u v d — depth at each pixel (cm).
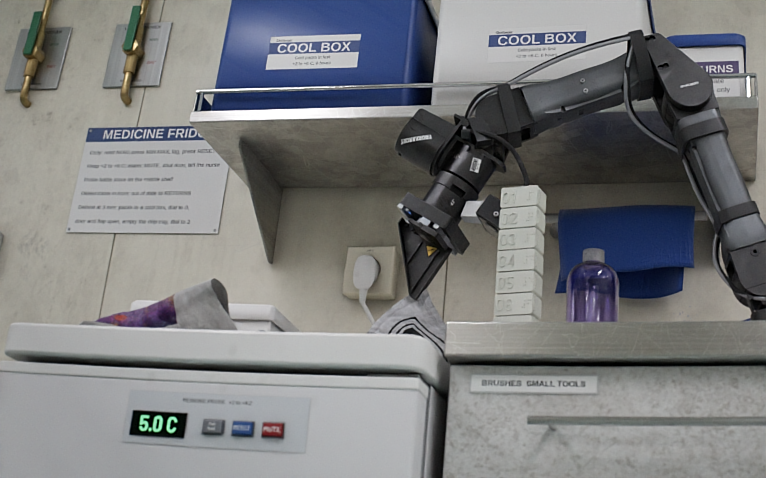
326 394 122.2
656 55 156.8
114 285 201.0
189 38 223.1
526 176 151.1
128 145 213.7
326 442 119.7
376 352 122.9
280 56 187.4
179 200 206.5
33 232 208.6
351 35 187.3
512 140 156.8
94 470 122.0
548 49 180.1
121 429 123.8
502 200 142.8
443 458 130.6
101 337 128.7
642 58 156.3
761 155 193.2
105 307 199.2
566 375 126.0
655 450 120.8
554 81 157.5
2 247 208.2
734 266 144.5
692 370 124.1
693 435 120.9
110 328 129.1
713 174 150.3
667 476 119.3
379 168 194.2
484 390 126.6
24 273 204.9
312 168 195.8
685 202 191.5
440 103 179.1
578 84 157.0
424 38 193.1
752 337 122.6
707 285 184.4
